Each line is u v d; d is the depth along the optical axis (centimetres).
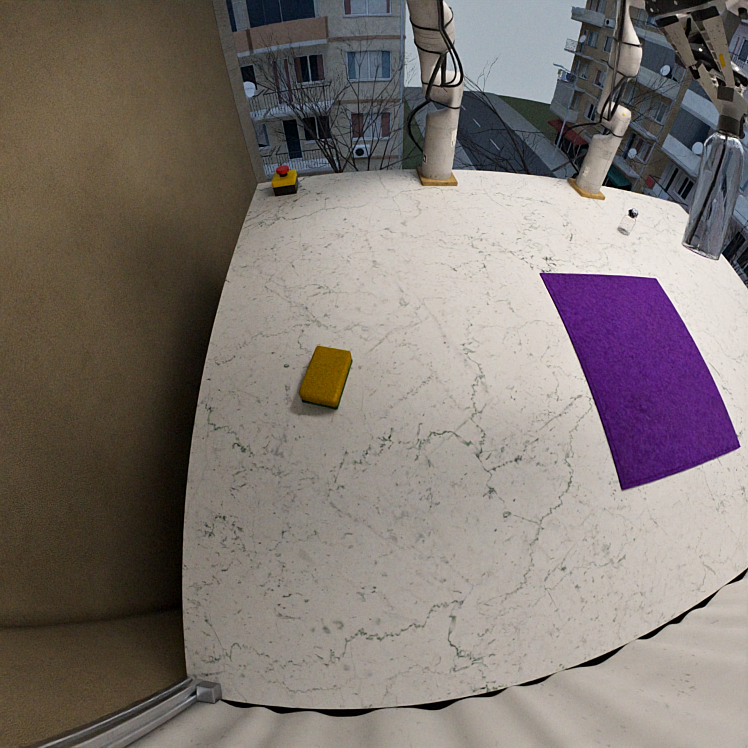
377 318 63.8
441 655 35.1
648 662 24.9
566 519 44.0
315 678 33.5
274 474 49.0
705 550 37.4
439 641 36.2
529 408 53.8
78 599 50.8
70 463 60.6
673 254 78.5
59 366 59.6
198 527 44.3
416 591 40.1
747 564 33.6
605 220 84.6
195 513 45.4
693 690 14.7
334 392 52.1
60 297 59.1
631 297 67.0
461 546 43.2
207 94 117.6
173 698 24.2
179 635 62.5
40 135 40.4
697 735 8.2
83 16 33.6
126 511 79.6
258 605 38.8
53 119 42.4
